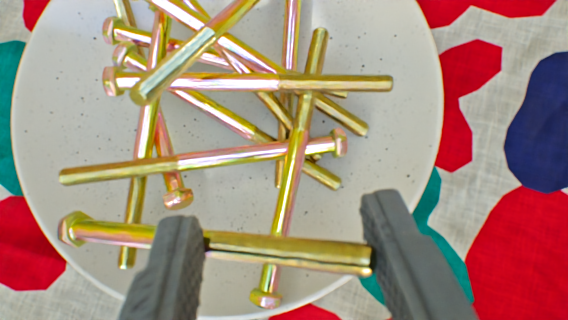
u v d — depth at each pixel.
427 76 0.198
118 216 0.210
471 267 0.211
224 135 0.223
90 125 0.223
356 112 0.215
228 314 0.183
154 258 0.102
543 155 0.218
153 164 0.179
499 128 0.222
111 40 0.208
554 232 0.211
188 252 0.106
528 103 0.224
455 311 0.079
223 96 0.227
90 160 0.218
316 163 0.214
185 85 0.181
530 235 0.211
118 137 0.224
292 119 0.200
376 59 0.214
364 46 0.217
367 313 0.211
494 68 0.229
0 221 0.235
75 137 0.219
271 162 0.218
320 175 0.198
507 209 0.215
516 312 0.205
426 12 0.238
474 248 0.212
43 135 0.213
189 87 0.182
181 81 0.180
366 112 0.212
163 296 0.091
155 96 0.137
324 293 0.181
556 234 0.210
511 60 0.229
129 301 0.090
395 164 0.197
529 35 0.231
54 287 0.226
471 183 0.218
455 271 0.211
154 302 0.089
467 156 0.221
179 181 0.187
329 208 0.204
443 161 0.222
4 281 0.229
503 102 0.225
